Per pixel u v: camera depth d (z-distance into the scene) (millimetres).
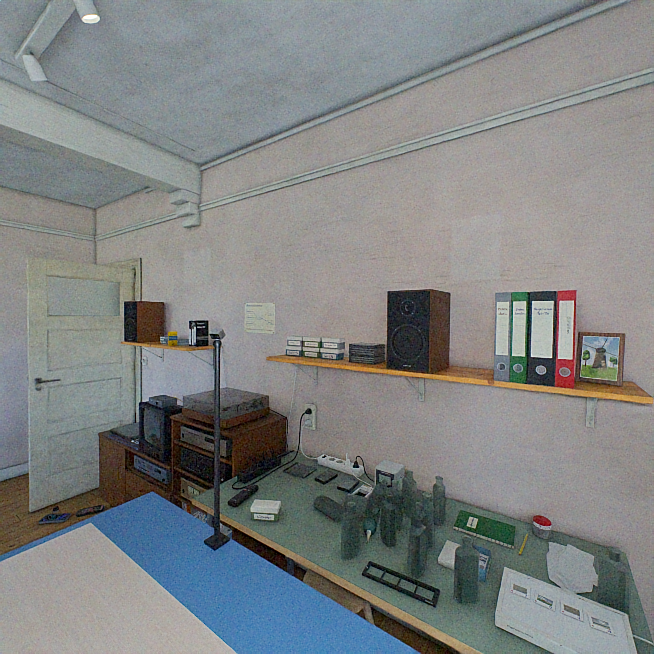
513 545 1211
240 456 1786
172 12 1303
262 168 2247
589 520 1279
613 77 1222
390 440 1743
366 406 1821
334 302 1931
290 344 1899
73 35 1415
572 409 1304
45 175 2843
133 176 2298
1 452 3132
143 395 3186
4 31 1399
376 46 1456
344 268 1889
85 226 3652
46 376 2679
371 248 1791
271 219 2206
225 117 1987
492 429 1467
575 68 1285
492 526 1323
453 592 1015
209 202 2537
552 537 1276
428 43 1437
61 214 3472
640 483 1195
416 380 1660
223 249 2488
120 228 3405
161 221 2941
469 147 1505
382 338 1762
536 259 1366
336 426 1935
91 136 2009
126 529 1159
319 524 1341
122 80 1683
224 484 1653
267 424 1946
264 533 1282
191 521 1208
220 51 1492
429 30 1372
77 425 2862
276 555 2041
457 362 1547
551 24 1313
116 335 3115
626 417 1214
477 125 1472
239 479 1665
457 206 1538
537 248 1363
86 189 3150
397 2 1252
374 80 1664
